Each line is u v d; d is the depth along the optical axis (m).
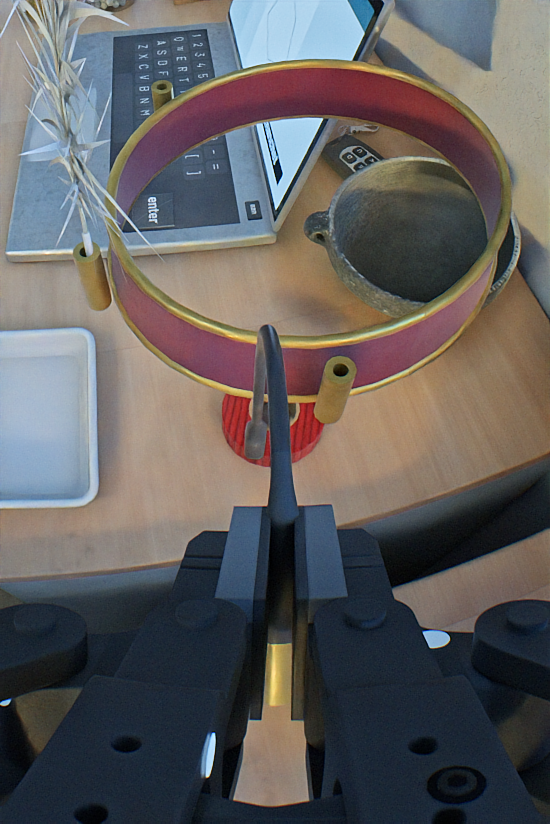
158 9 0.811
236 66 0.677
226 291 0.467
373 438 0.355
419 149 0.572
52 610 0.059
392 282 0.432
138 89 0.657
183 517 0.325
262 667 0.059
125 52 0.713
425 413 0.364
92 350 0.409
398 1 0.644
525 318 0.410
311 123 0.458
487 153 0.305
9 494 0.336
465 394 0.370
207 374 0.253
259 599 0.063
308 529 0.083
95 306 0.282
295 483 0.337
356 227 0.461
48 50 0.727
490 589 0.239
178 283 0.477
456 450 0.338
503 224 0.256
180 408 0.389
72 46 0.201
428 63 0.595
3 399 0.394
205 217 0.512
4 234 0.528
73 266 0.497
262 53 0.595
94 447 0.349
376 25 0.391
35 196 0.544
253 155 0.567
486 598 0.235
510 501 0.424
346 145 0.570
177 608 0.059
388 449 0.347
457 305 0.242
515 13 0.442
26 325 0.451
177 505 0.331
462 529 0.453
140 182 0.346
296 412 0.358
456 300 0.238
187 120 0.362
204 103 0.364
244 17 0.672
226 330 0.231
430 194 0.470
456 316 0.249
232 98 0.373
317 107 0.388
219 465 0.352
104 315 0.456
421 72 0.613
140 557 0.304
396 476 0.331
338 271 0.402
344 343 0.222
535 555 0.249
